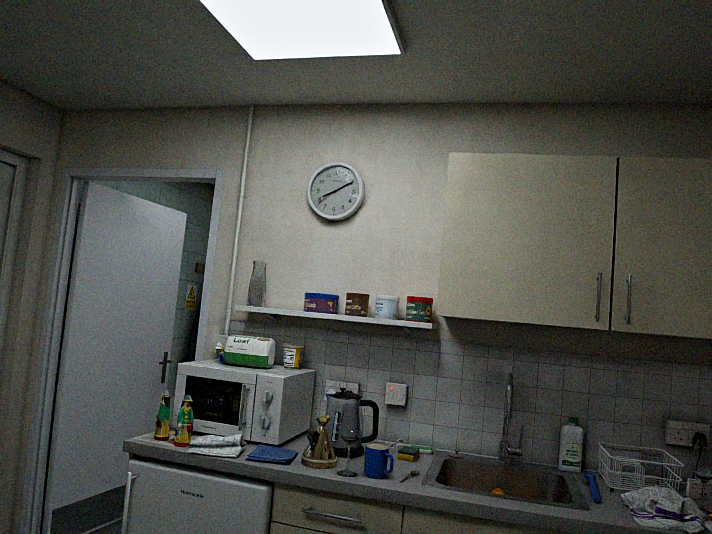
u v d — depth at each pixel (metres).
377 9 1.625
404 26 1.765
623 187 1.863
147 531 1.835
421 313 2.159
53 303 2.806
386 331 2.328
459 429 2.200
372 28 1.739
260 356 2.181
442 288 1.986
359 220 2.409
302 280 2.448
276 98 2.489
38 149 2.756
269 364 2.214
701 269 1.773
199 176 2.639
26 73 2.410
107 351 3.139
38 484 2.750
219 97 2.534
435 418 2.228
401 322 2.142
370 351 2.326
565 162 1.921
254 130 2.589
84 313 2.960
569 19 1.624
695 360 2.015
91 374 3.031
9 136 2.580
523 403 2.148
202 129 2.663
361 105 2.464
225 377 2.073
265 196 2.537
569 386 2.111
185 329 4.225
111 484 3.217
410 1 1.618
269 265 2.496
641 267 1.822
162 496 1.833
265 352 2.182
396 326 2.319
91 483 3.064
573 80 2.024
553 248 1.902
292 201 2.500
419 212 2.345
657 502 1.586
